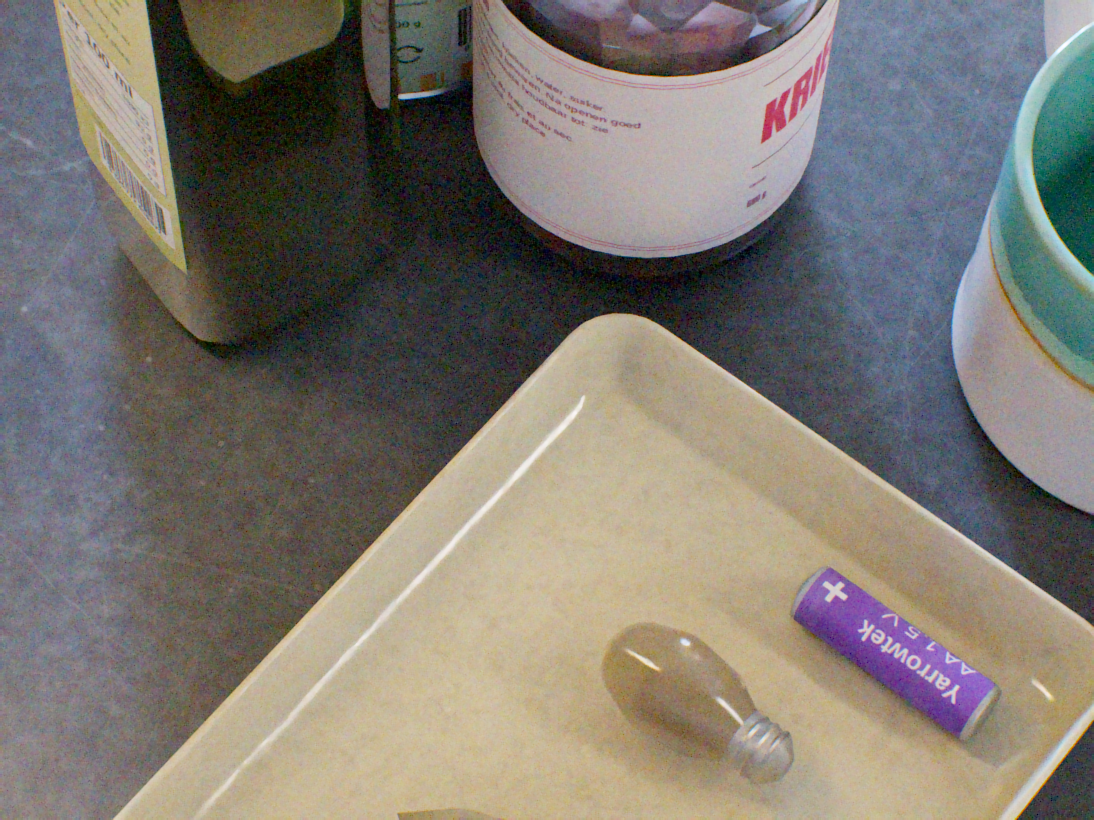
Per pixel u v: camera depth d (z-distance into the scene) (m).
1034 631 0.688
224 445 0.719
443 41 0.748
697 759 0.680
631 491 0.713
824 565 0.704
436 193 0.755
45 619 0.696
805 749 0.682
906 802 0.676
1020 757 0.681
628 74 0.662
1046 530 0.712
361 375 0.729
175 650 0.693
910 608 0.699
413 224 0.751
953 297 0.743
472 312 0.738
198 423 0.722
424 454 0.719
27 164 0.757
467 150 0.762
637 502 0.712
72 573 0.702
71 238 0.747
